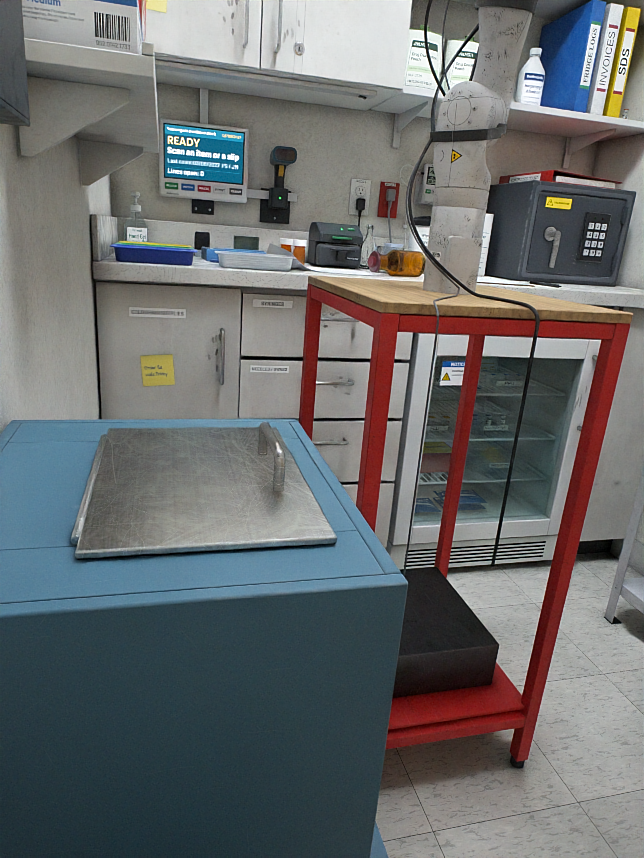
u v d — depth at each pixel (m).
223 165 1.820
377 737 0.403
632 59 1.993
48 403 0.816
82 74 0.606
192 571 0.361
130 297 1.372
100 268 1.318
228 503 0.439
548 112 1.783
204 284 1.384
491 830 1.068
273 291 1.467
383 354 0.833
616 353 0.930
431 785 1.148
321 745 0.393
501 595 1.798
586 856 1.034
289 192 1.945
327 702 0.382
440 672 1.162
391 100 1.767
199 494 0.450
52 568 0.353
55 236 0.881
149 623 0.332
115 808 0.368
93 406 1.329
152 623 0.332
